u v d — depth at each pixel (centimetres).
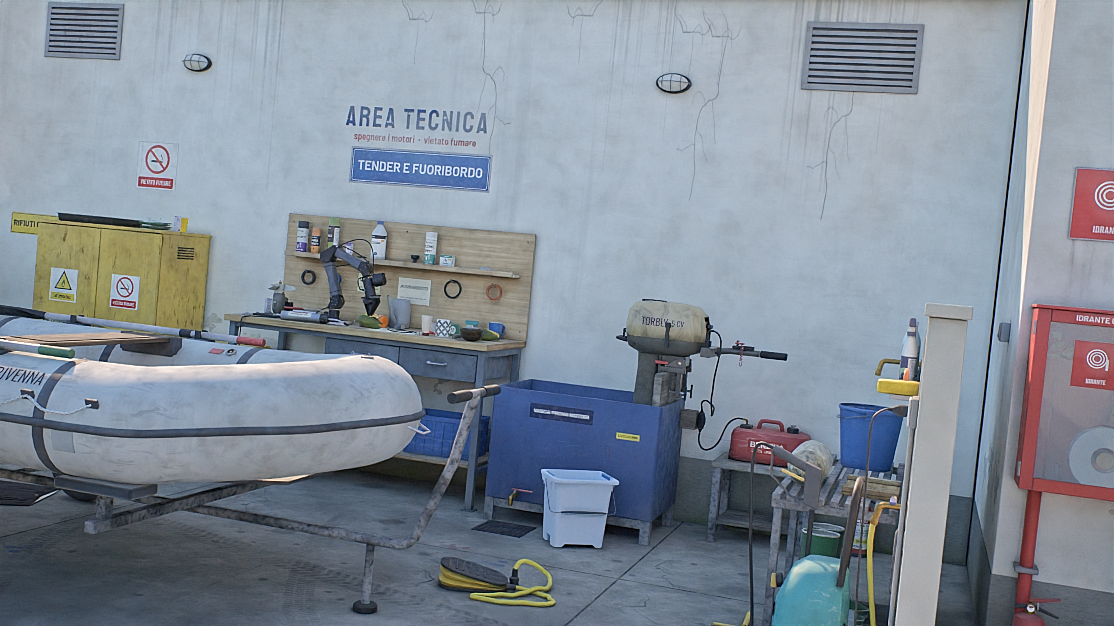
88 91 758.1
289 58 712.5
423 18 684.9
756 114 626.0
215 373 386.2
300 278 709.0
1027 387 410.4
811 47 615.6
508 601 452.2
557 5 659.5
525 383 641.6
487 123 673.4
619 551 557.7
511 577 478.0
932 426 336.1
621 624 441.6
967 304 594.4
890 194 605.3
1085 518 417.8
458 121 678.8
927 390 336.4
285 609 421.1
